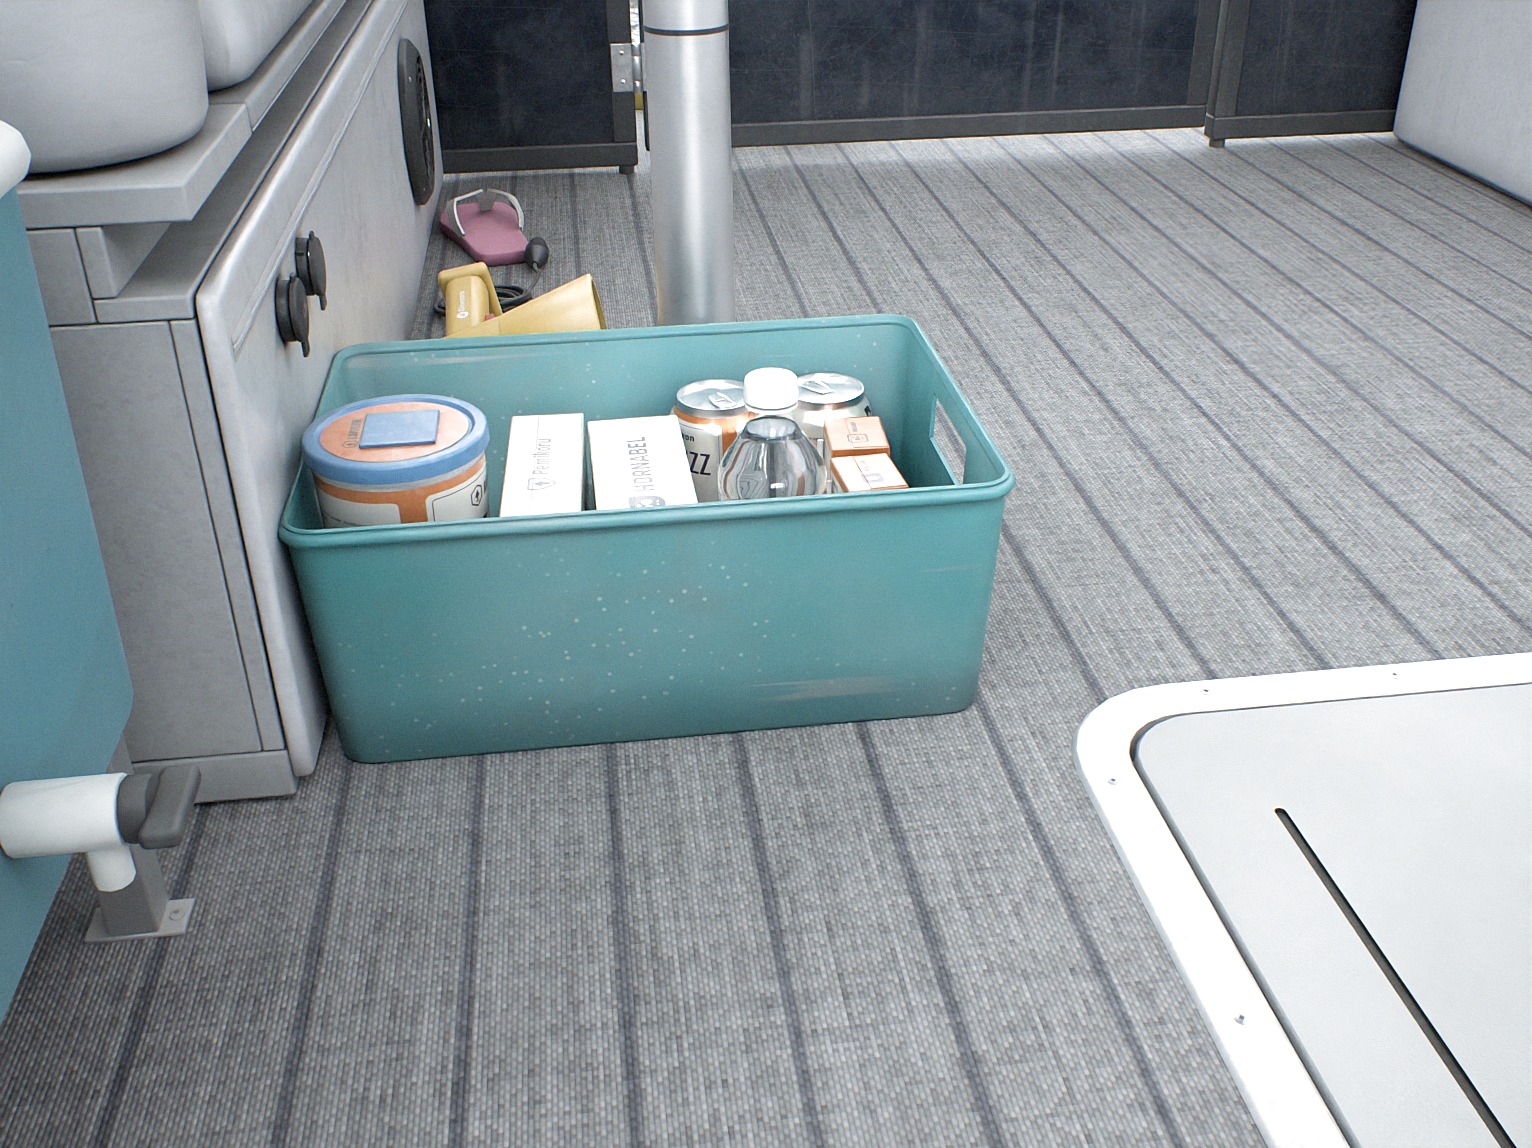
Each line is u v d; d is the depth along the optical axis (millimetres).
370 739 865
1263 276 1625
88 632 609
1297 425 1283
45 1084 673
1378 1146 631
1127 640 987
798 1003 711
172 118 707
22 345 555
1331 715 904
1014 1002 710
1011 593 1042
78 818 506
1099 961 733
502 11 1895
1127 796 838
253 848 813
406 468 815
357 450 835
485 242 1716
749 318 1527
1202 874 782
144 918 746
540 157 1987
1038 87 2033
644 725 887
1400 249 1703
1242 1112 652
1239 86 2068
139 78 683
